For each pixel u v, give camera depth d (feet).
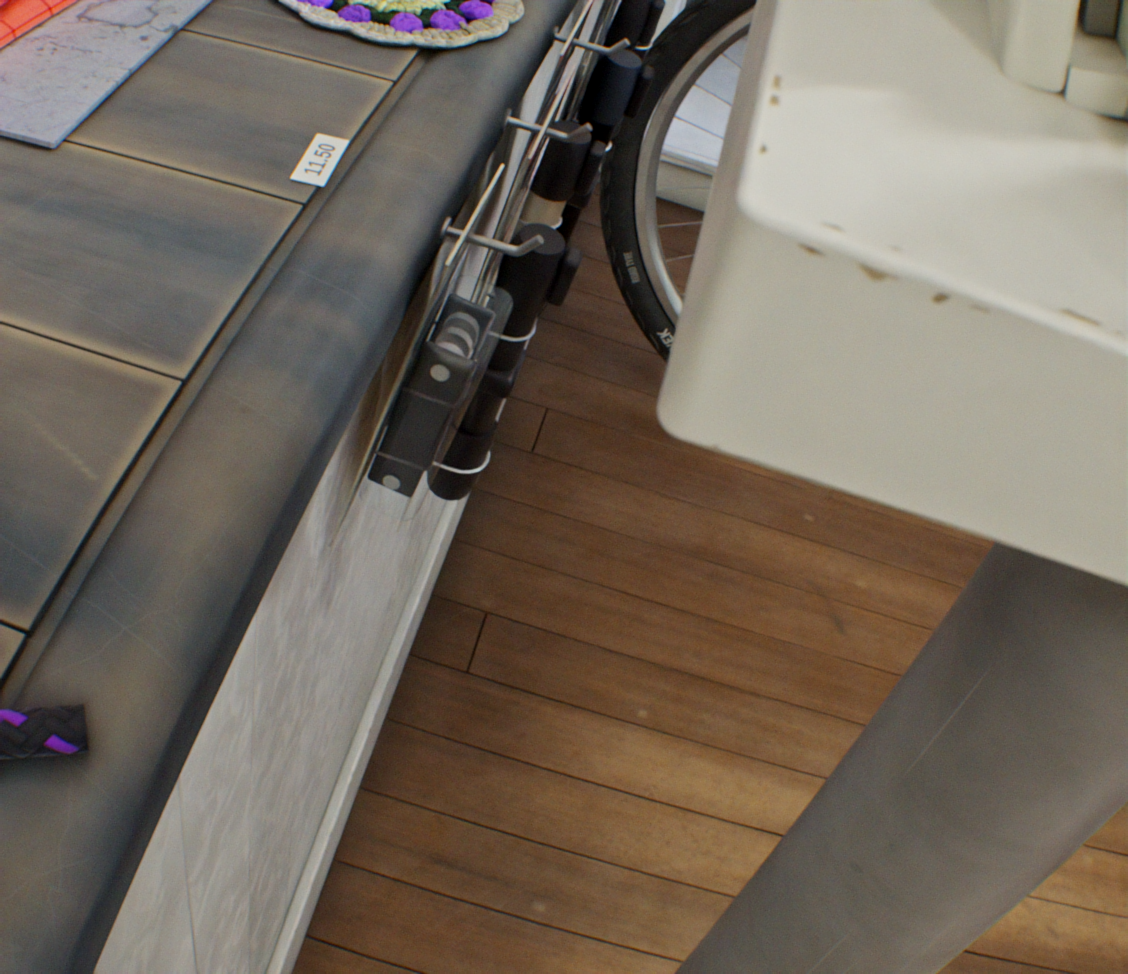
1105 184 0.379
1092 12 0.425
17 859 0.860
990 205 0.347
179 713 1.014
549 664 4.678
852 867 1.210
